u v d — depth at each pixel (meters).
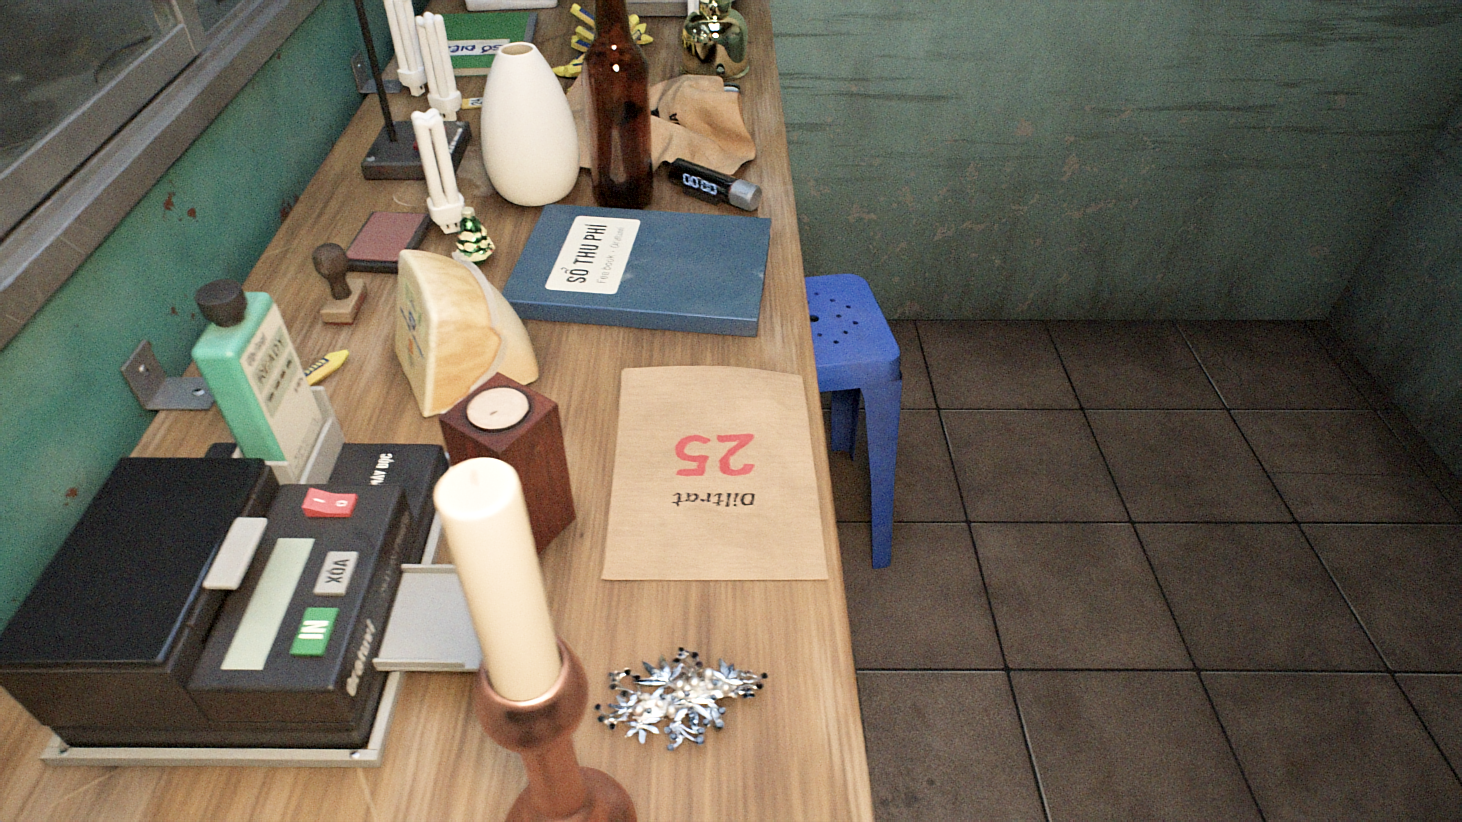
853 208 1.868
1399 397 1.838
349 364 0.786
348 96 1.165
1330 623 1.467
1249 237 1.909
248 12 0.948
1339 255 1.939
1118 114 1.723
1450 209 1.719
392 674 0.552
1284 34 1.618
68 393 0.657
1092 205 1.859
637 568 0.623
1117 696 1.373
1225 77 1.672
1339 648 1.433
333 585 0.519
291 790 0.510
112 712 0.493
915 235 1.912
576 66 1.180
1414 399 1.799
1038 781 1.277
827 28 1.616
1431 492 1.672
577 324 0.827
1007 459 1.741
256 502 0.556
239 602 0.515
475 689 0.370
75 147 0.677
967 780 1.278
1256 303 2.027
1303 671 1.402
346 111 1.159
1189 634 1.453
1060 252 1.938
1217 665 1.411
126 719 0.498
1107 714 1.351
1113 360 1.957
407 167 1.013
